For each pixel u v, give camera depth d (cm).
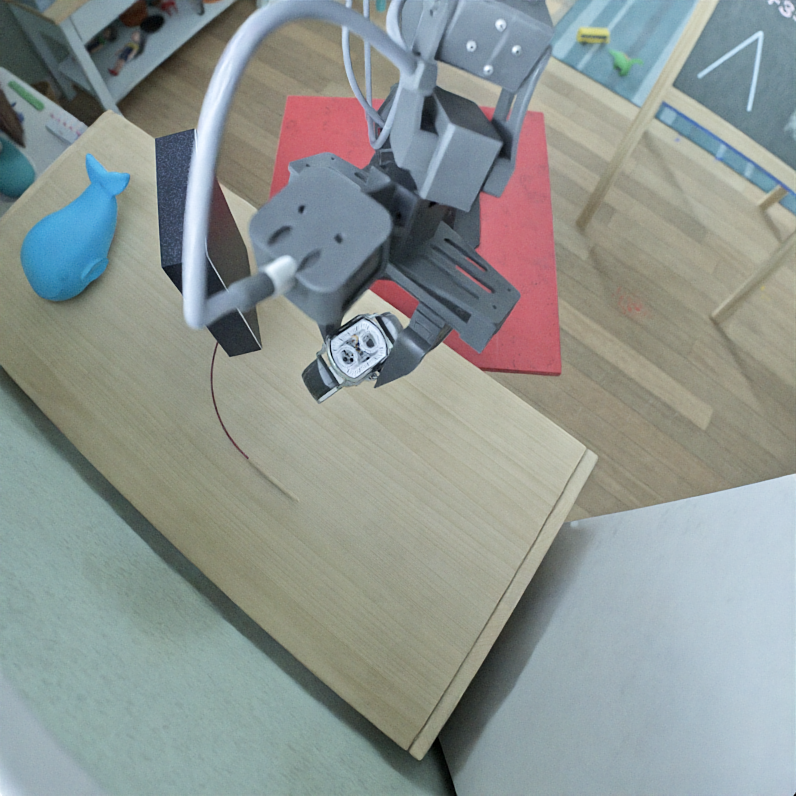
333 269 18.0
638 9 192.4
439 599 46.2
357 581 46.6
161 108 172.6
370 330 34.3
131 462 49.7
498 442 50.6
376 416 51.3
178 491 48.9
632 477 134.6
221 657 37.5
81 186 59.9
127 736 21.1
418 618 45.7
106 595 32.0
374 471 49.7
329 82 175.8
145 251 57.0
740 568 25.4
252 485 49.2
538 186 70.8
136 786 18.5
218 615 45.6
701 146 169.6
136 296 55.2
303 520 48.2
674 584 30.8
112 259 56.7
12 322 54.3
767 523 25.3
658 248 156.4
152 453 50.0
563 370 143.6
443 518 48.4
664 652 27.3
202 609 43.8
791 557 21.9
